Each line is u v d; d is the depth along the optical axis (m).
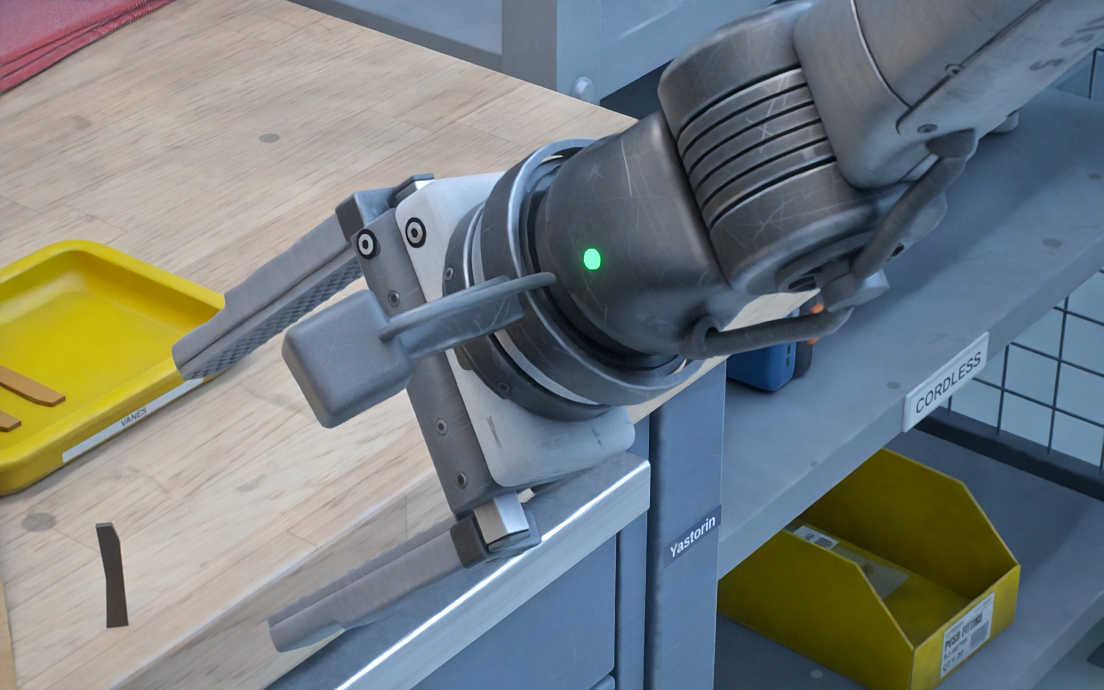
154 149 1.146
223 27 1.260
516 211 0.641
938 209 0.595
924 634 2.080
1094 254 1.889
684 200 0.615
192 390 0.973
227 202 1.103
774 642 2.078
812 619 2.038
